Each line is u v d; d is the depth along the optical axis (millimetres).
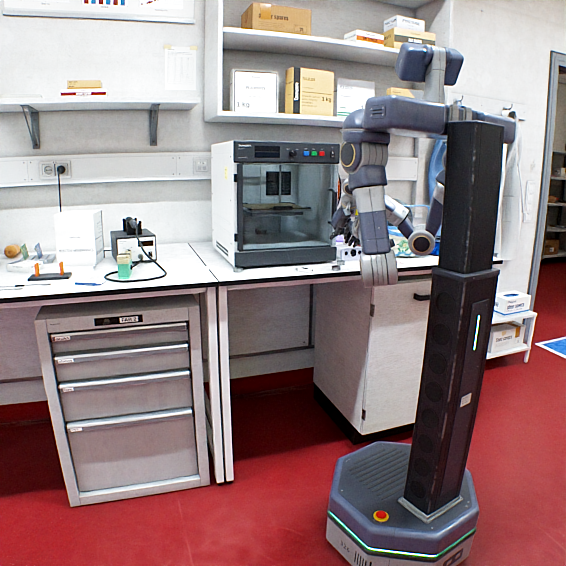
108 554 1392
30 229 1967
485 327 1187
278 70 2158
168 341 1595
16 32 1738
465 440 1279
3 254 1937
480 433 2141
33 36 1766
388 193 2568
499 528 1518
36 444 1968
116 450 1625
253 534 1524
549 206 6380
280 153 1631
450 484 1295
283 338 2477
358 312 1951
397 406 2018
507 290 3100
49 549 1389
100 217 1804
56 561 1344
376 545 1259
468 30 2491
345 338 2088
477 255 1116
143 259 1767
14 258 1853
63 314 1457
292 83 1963
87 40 1848
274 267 1739
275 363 2585
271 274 1632
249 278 1572
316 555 1432
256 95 1969
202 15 1990
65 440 1522
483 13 2497
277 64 2148
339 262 1790
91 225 1697
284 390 2601
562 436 2073
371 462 1573
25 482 1707
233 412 2353
